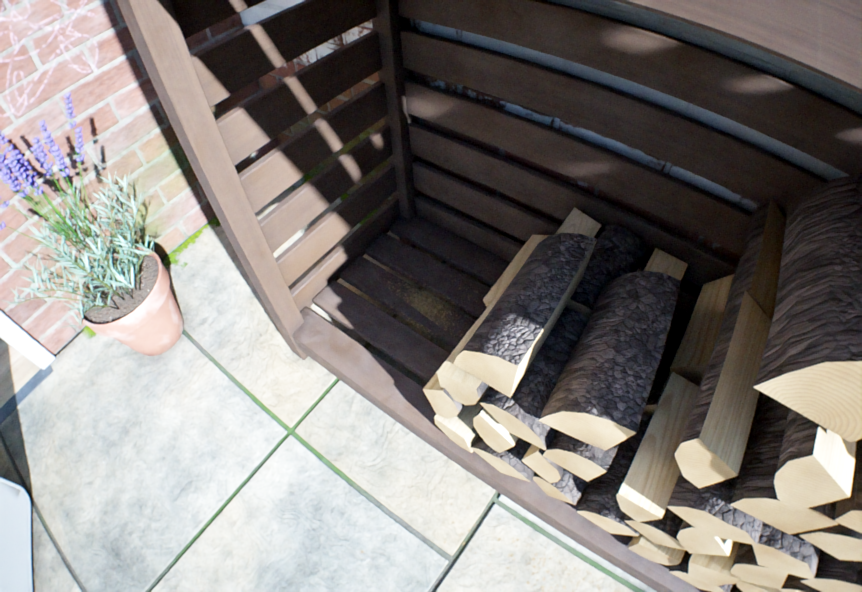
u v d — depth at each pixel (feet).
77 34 2.684
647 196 2.486
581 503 2.410
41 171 2.924
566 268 2.054
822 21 0.419
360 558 2.706
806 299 1.032
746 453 1.464
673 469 1.815
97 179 3.380
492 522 2.835
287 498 2.943
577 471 1.949
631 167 2.421
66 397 3.380
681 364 2.182
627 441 2.499
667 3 0.530
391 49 2.772
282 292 3.004
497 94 2.647
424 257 3.739
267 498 2.939
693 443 1.294
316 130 2.717
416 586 2.599
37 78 2.587
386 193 3.699
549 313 1.895
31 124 2.702
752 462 1.377
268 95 2.286
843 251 1.031
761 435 1.421
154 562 2.623
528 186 3.013
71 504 2.820
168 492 2.936
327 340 3.273
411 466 3.086
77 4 2.570
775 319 1.140
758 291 1.649
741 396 1.392
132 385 3.469
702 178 2.330
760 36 0.482
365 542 2.770
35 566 2.499
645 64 1.981
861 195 1.116
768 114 1.756
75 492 2.880
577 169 2.673
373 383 3.059
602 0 2.018
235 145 2.263
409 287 3.554
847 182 1.196
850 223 1.078
